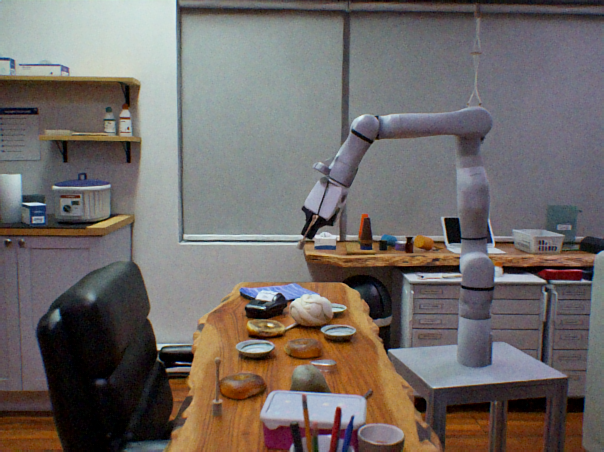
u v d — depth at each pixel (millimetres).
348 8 3354
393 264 3058
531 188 3500
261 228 3484
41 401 2971
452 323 2959
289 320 1820
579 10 3354
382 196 3482
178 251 3400
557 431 1726
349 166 1695
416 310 2950
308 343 1519
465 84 3425
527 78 3430
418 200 3490
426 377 1697
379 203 3486
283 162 3446
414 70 3409
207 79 3385
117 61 3279
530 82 3433
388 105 3427
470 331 1774
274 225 3484
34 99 3289
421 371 1743
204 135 3418
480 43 3402
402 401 1234
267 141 3431
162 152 3338
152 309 3432
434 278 2966
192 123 3409
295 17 3361
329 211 1692
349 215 3489
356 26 3374
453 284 2926
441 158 3467
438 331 2963
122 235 3190
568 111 3457
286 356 1499
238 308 1953
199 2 3294
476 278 1751
